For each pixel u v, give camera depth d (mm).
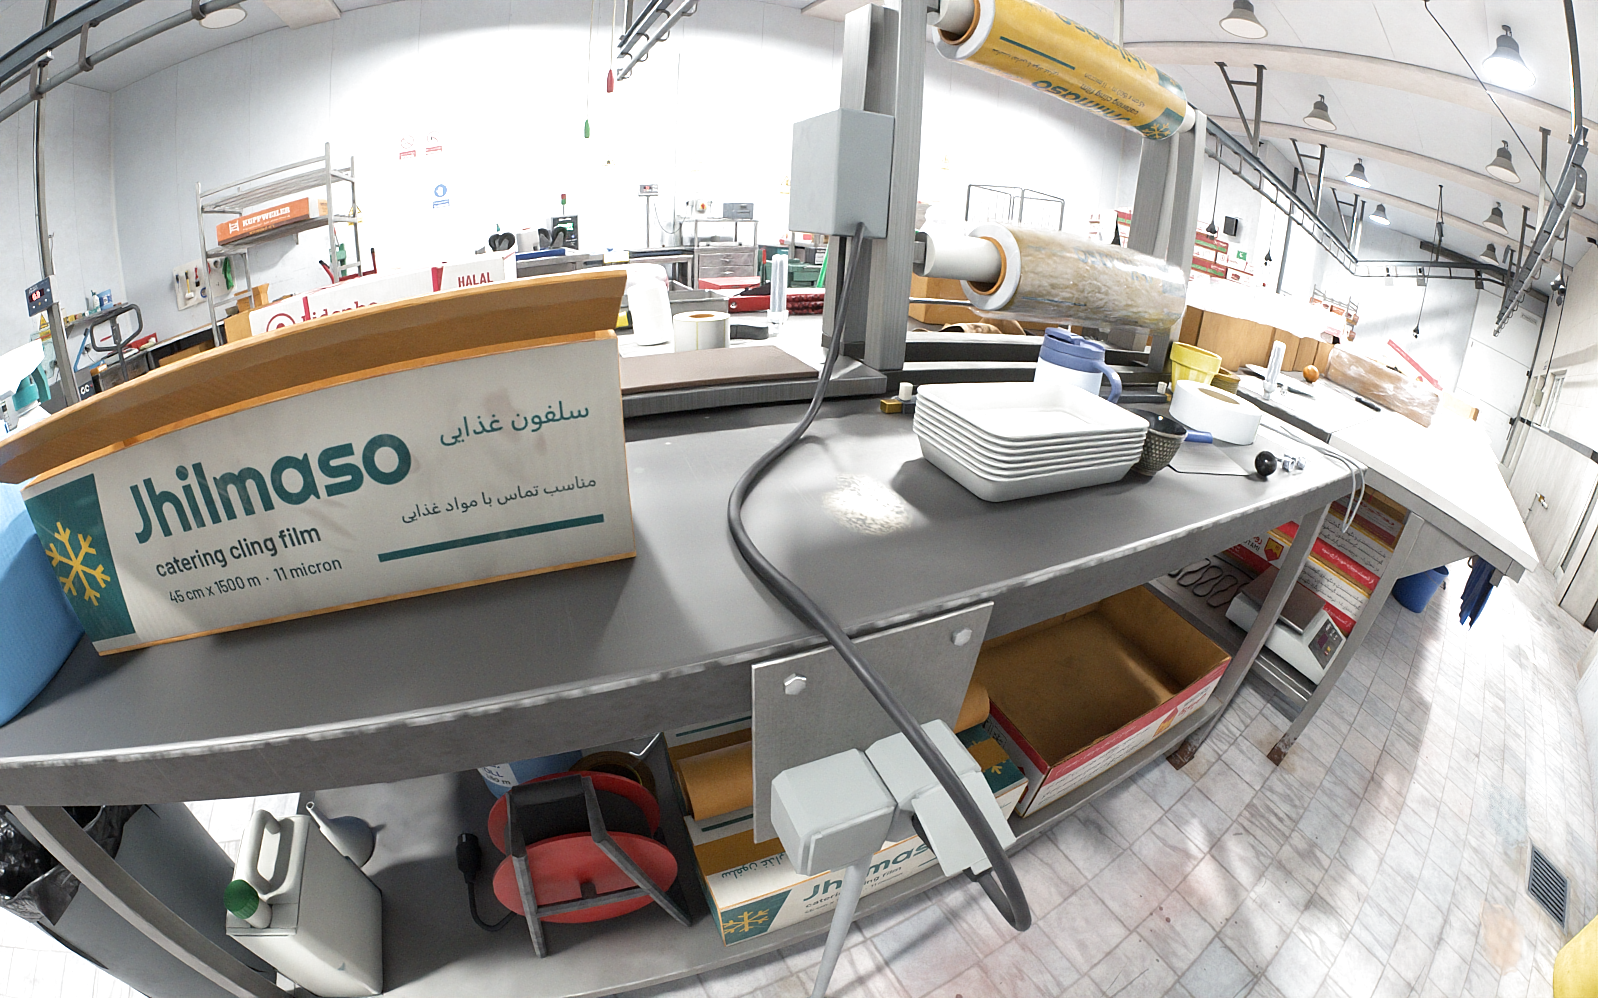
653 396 605
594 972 625
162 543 226
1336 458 732
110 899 220
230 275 3737
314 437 257
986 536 435
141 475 202
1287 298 2387
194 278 3496
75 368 2159
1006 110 7069
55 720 158
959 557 407
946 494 493
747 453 548
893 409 668
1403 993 506
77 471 170
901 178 602
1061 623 1343
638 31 3128
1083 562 412
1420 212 4830
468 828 793
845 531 431
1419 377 2530
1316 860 881
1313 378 1571
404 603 327
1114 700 1113
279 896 424
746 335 984
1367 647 1548
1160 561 468
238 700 230
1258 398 1086
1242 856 943
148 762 179
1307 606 1227
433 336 245
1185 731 1027
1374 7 1482
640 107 5181
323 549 289
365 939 537
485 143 4630
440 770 272
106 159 2030
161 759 184
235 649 263
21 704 146
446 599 334
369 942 543
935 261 666
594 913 657
